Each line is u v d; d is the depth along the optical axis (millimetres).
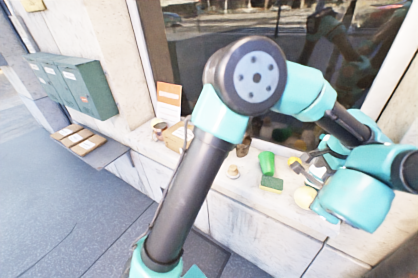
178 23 1722
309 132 2282
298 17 1397
